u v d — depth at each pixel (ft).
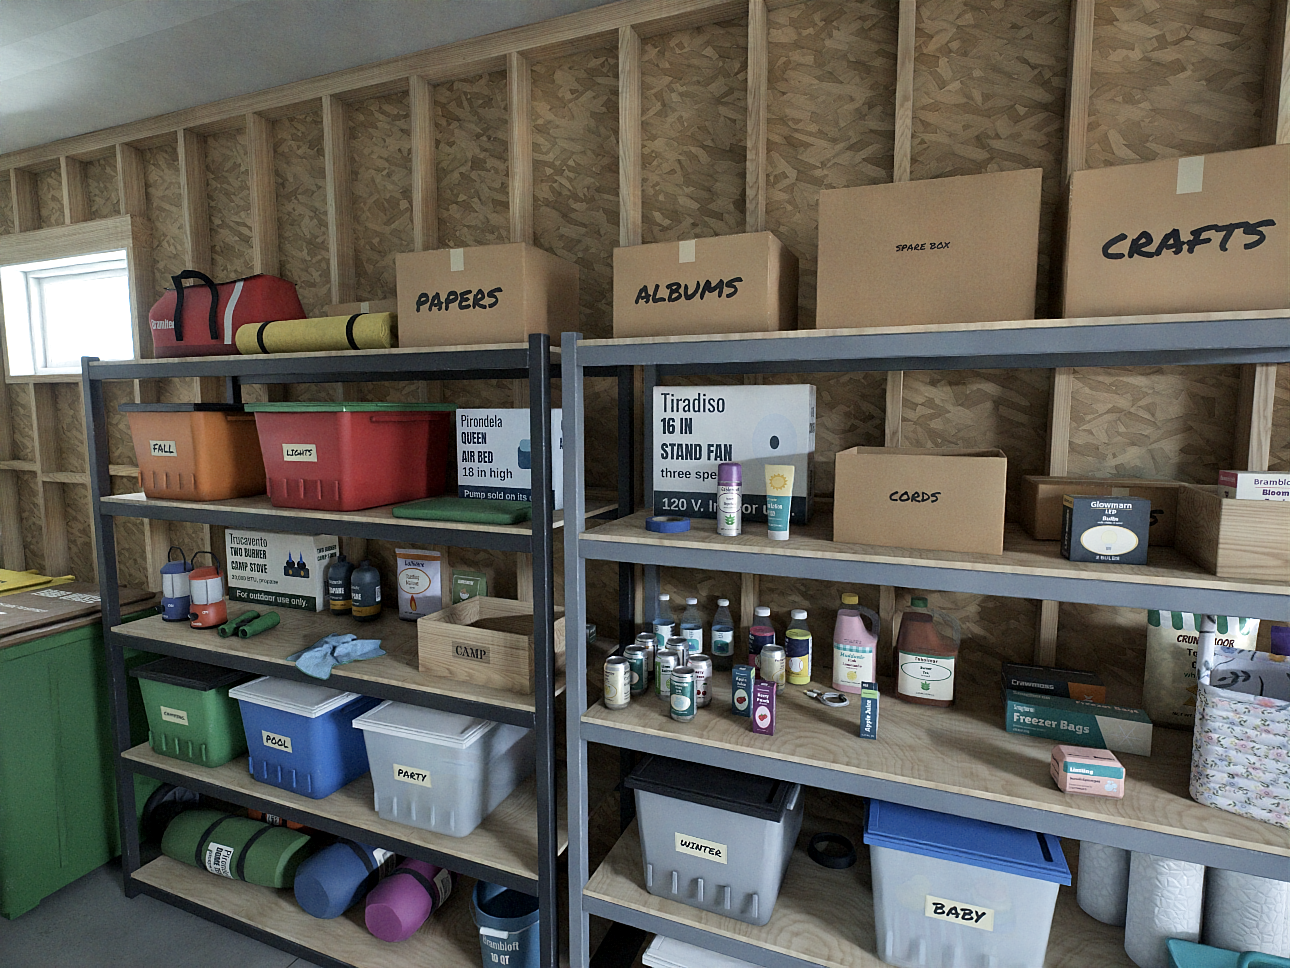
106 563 7.856
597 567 7.945
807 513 5.851
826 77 6.520
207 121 9.236
